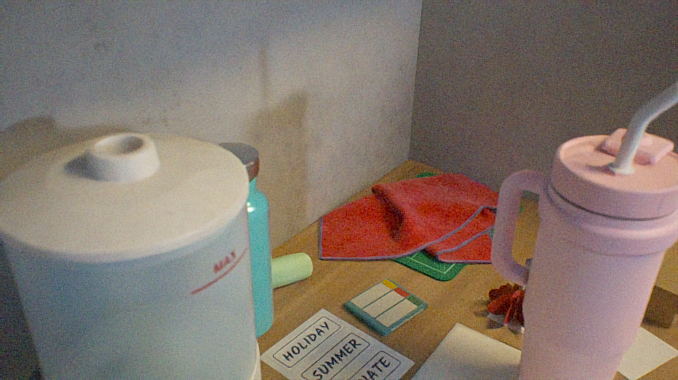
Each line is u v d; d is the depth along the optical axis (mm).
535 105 925
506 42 913
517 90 932
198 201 452
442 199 939
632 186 484
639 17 804
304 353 692
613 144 528
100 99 576
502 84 942
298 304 763
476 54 947
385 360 686
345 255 845
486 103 970
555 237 530
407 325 737
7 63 505
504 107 955
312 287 791
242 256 494
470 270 829
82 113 567
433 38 979
